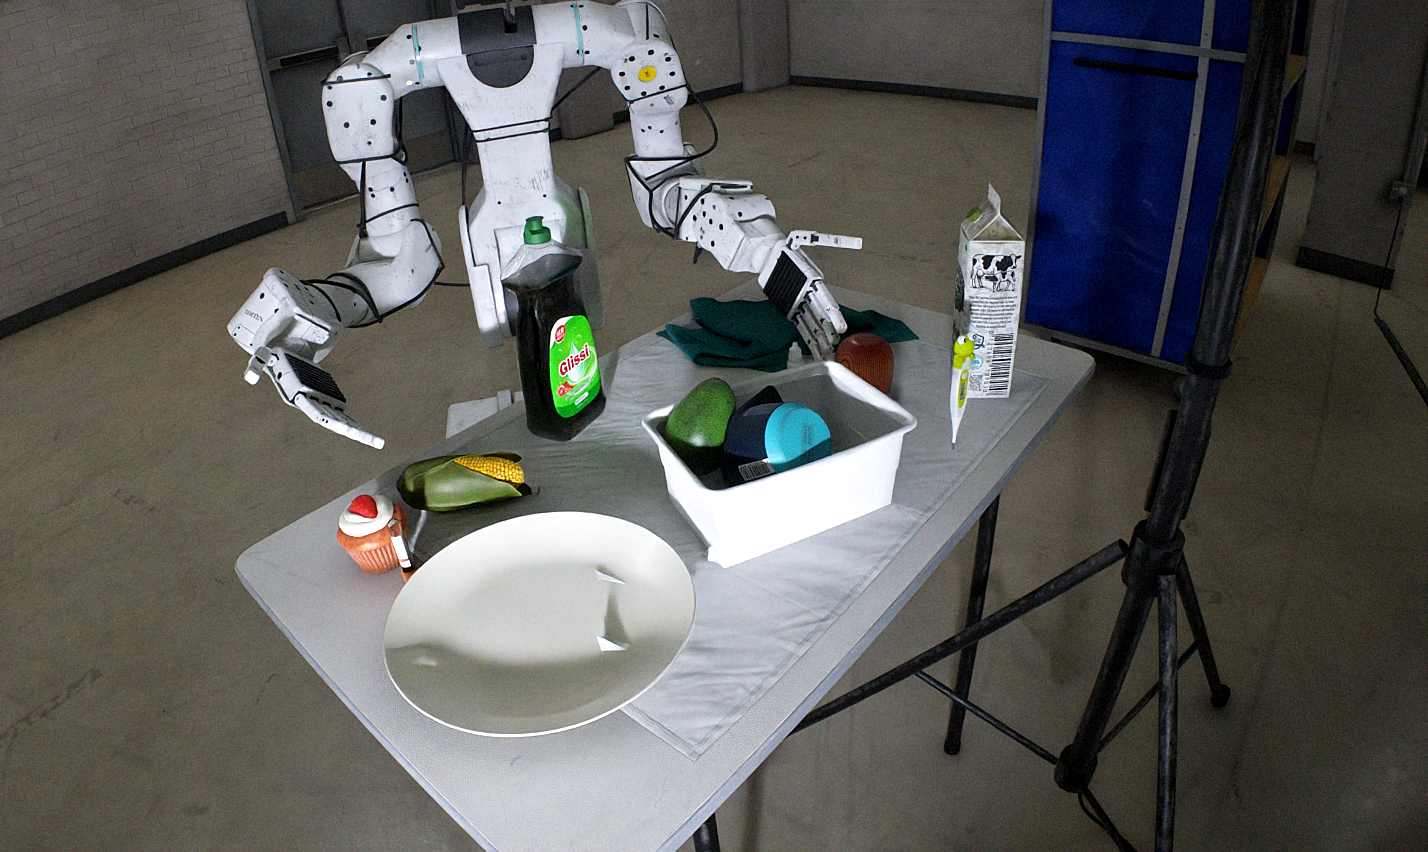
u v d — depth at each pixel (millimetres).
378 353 3043
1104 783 1282
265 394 2820
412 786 1390
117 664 1659
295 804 1350
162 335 3451
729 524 743
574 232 1336
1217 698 1344
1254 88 581
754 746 600
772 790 1353
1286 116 2643
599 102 6345
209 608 1829
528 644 692
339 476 2313
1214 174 1943
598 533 803
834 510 801
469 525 863
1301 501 1872
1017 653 1570
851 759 1395
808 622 709
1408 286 3040
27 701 1546
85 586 1908
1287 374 2439
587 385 1008
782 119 6439
